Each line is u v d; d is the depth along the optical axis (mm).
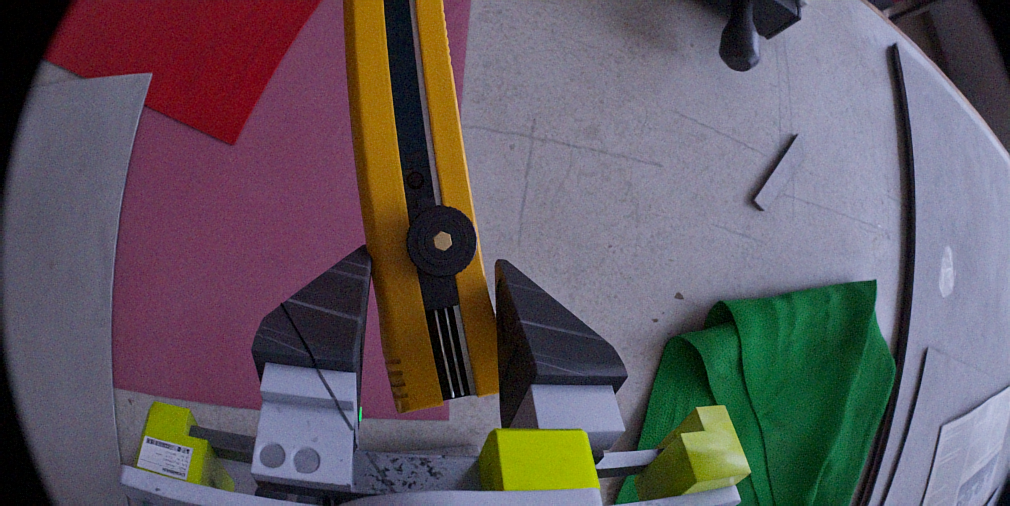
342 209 277
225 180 259
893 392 385
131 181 240
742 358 325
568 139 311
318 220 274
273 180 267
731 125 342
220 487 96
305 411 96
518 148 303
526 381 118
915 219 392
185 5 245
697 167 333
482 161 298
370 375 279
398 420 283
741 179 342
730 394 331
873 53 402
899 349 388
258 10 260
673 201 327
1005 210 492
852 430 365
